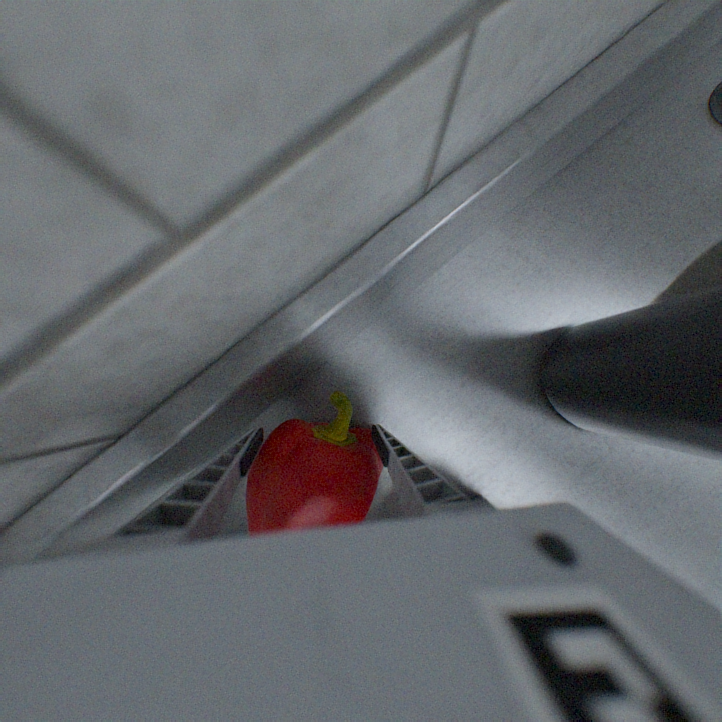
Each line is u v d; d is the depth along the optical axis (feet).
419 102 0.219
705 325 0.305
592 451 0.567
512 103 0.327
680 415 0.330
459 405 0.582
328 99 0.165
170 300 0.212
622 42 0.366
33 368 0.179
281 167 0.182
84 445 0.304
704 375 0.296
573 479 0.562
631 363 0.379
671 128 0.633
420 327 0.600
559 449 0.569
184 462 0.456
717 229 0.607
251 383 0.343
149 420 0.330
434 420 0.580
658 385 0.344
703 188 0.617
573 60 0.343
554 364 0.537
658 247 0.606
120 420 0.313
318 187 0.221
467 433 0.576
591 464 0.564
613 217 0.615
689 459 0.561
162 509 0.228
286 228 0.235
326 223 0.269
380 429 0.434
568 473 0.564
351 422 0.583
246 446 0.344
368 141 0.216
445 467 0.570
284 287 0.318
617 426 0.440
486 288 0.605
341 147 0.203
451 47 0.196
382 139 0.225
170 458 0.374
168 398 0.350
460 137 0.309
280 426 0.422
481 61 0.229
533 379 0.584
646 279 0.600
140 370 0.260
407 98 0.207
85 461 0.337
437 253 0.458
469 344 0.594
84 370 0.211
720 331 0.289
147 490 0.440
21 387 0.185
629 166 0.626
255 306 0.308
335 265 0.362
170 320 0.231
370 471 0.384
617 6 0.307
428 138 0.269
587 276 0.603
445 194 0.350
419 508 0.247
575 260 0.607
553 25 0.256
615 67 0.362
